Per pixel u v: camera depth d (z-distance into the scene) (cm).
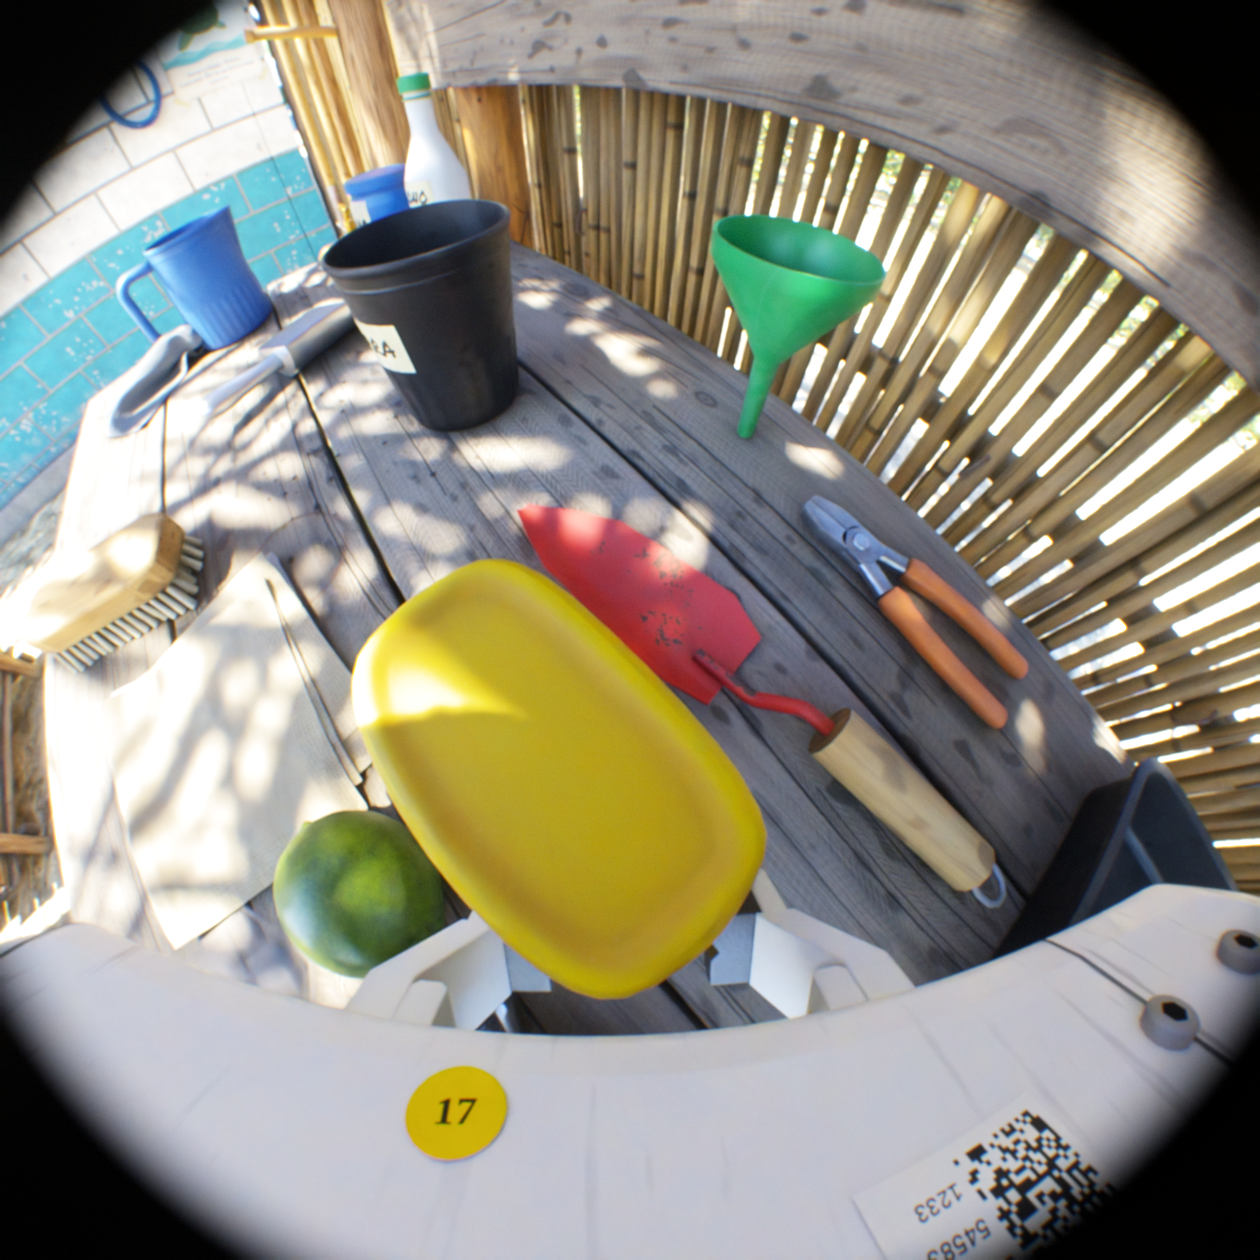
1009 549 31.7
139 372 29.0
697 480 26.2
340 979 14.1
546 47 19.2
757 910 6.9
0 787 64.5
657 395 29.6
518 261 40.2
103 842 14.8
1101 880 12.4
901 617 21.2
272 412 29.1
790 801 18.5
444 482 25.5
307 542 23.5
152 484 25.9
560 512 23.8
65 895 66.0
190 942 13.6
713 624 21.8
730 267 16.1
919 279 25.6
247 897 14.8
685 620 21.8
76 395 117.8
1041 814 17.9
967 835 15.0
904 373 31.3
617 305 35.5
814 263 19.3
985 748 19.6
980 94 8.4
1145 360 16.2
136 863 13.4
